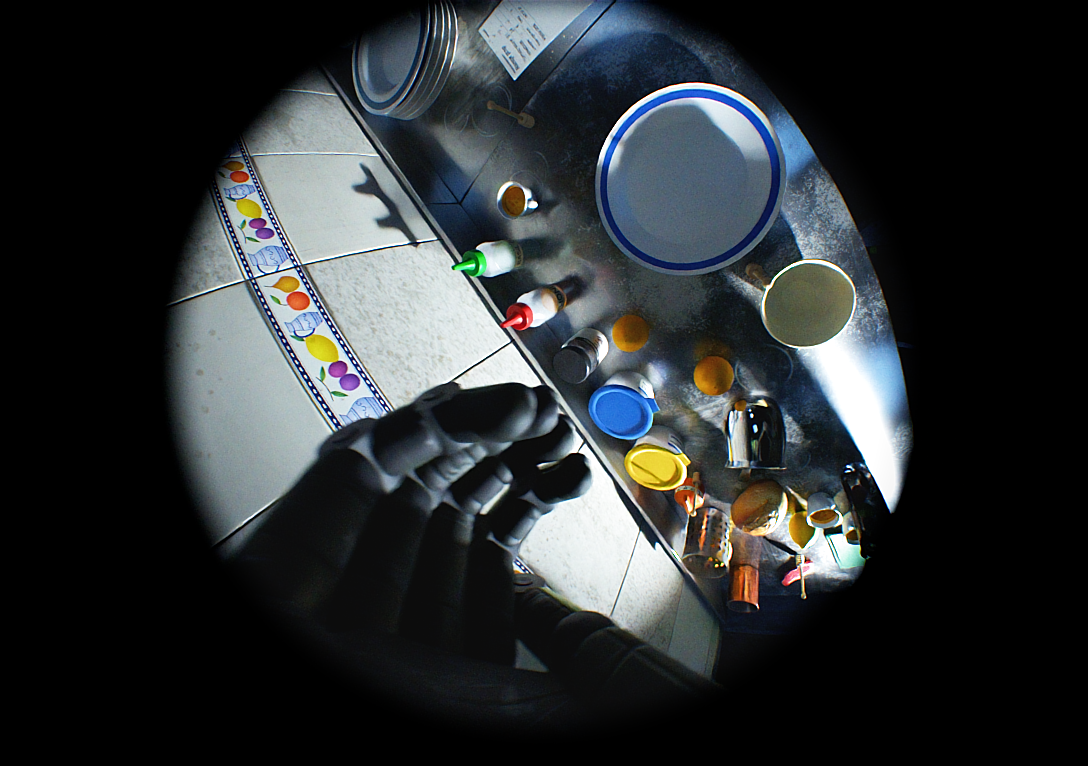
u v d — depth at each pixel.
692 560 0.530
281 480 0.212
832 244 0.263
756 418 0.343
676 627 0.487
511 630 0.058
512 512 0.083
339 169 0.391
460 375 0.412
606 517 0.491
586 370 0.435
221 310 0.218
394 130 0.493
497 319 0.513
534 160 0.421
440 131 0.477
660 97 0.279
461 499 0.076
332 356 0.294
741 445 0.349
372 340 0.336
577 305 0.513
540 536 0.383
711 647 0.541
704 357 0.429
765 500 0.414
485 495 0.079
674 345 0.448
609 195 0.380
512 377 0.479
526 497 0.085
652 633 0.437
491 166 0.464
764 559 0.536
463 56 0.374
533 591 0.075
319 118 0.393
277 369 0.246
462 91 0.412
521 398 0.052
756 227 0.298
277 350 0.252
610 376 0.546
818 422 0.361
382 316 0.358
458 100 0.425
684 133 0.294
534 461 0.081
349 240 0.362
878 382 0.286
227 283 0.229
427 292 0.428
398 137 0.493
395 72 0.381
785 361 0.359
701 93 0.254
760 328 0.362
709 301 0.387
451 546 0.063
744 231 0.310
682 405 0.489
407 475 0.062
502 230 0.519
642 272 0.422
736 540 0.558
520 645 0.286
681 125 0.291
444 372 0.393
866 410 0.309
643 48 0.262
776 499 0.407
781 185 0.259
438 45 0.319
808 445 0.384
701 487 0.529
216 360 0.203
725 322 0.387
